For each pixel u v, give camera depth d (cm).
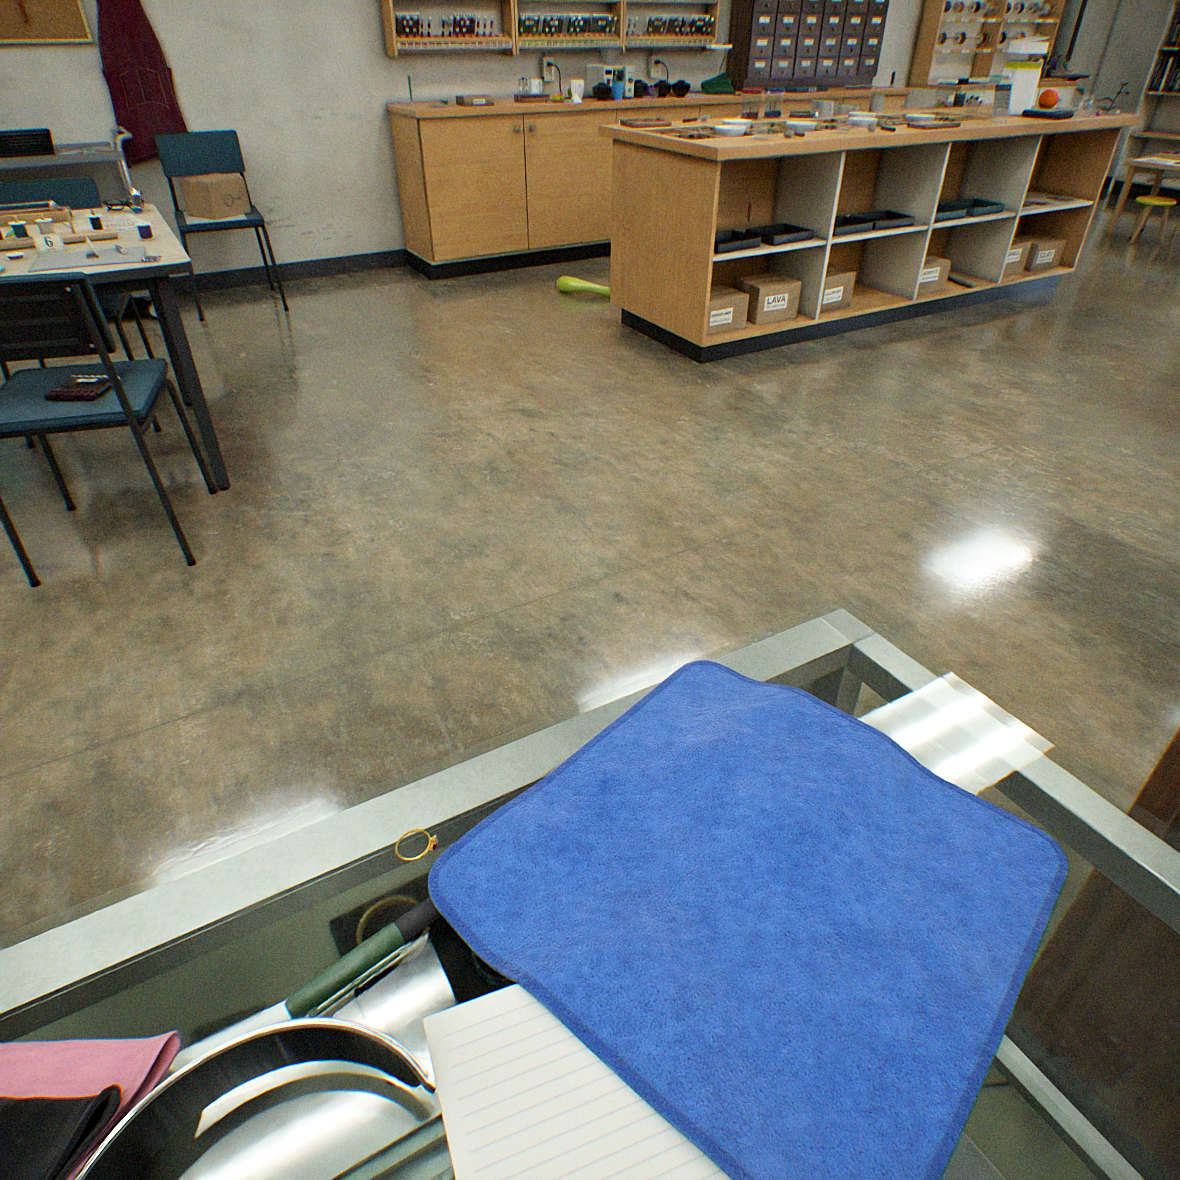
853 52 571.4
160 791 163.1
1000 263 433.2
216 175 409.7
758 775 42.8
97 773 166.9
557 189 486.7
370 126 461.5
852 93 556.6
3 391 215.9
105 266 218.6
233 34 408.9
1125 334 404.4
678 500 262.7
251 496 264.0
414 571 228.4
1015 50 405.3
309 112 442.9
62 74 383.9
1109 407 327.5
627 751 45.7
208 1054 30.0
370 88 451.9
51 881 146.0
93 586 221.9
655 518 253.2
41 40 372.9
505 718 180.5
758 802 41.4
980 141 423.1
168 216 434.4
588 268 507.5
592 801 42.6
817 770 43.1
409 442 298.0
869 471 280.1
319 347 384.0
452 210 461.5
